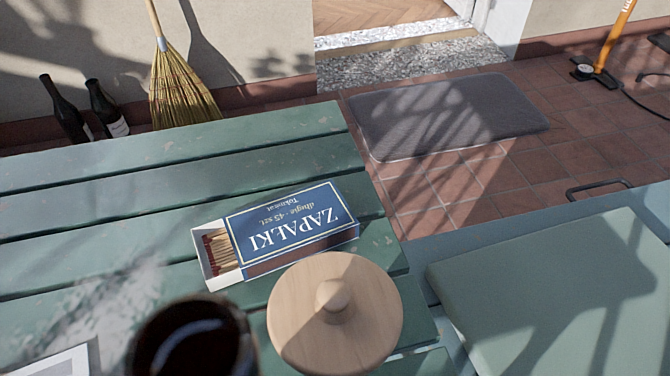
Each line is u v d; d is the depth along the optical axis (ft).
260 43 5.042
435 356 1.069
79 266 1.268
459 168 4.774
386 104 5.509
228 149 1.604
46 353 1.093
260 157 1.571
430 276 2.043
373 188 1.456
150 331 1.133
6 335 1.128
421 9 7.340
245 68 5.227
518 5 5.866
